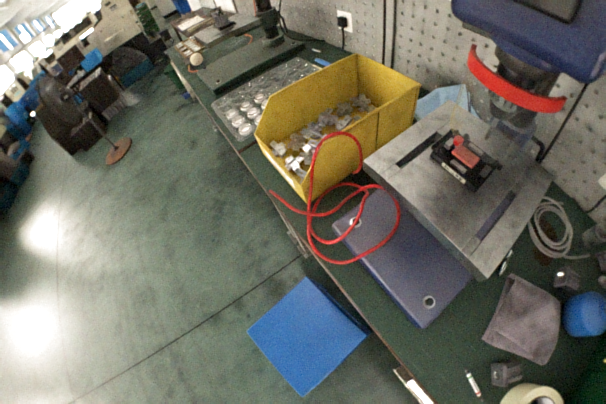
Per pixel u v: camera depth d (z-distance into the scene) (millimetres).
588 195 357
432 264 389
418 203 280
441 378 315
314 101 616
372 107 630
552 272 346
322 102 635
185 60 1103
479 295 370
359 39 768
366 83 627
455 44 486
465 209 263
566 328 277
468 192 274
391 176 307
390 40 647
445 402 291
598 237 306
